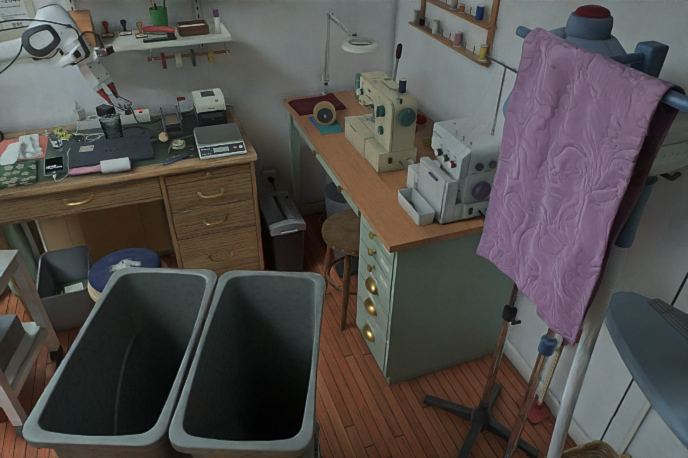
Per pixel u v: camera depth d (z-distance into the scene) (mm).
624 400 1704
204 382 1195
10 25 2124
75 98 2366
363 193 1952
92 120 2352
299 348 1526
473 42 2101
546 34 872
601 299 1017
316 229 3043
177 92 2509
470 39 2116
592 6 1120
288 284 1396
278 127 2794
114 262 2011
